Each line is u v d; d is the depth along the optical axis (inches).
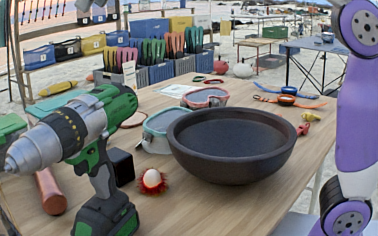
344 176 12.18
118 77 93.99
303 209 61.71
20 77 137.52
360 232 13.22
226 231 17.82
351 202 12.23
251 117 26.75
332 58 221.95
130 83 37.60
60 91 149.87
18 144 10.51
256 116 26.44
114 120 14.97
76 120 12.66
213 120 27.30
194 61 120.24
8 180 22.76
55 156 11.76
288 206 19.75
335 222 12.58
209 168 19.35
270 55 205.28
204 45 226.72
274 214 19.01
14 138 25.44
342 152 12.14
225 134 26.99
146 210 19.97
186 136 25.50
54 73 197.99
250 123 26.85
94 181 15.39
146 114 35.87
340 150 12.27
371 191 11.94
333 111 35.76
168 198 21.22
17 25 127.67
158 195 21.35
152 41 105.75
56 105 29.63
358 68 10.62
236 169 18.90
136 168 25.12
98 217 15.19
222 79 50.43
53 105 29.69
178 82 49.43
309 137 29.34
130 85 37.65
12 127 24.66
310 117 32.70
